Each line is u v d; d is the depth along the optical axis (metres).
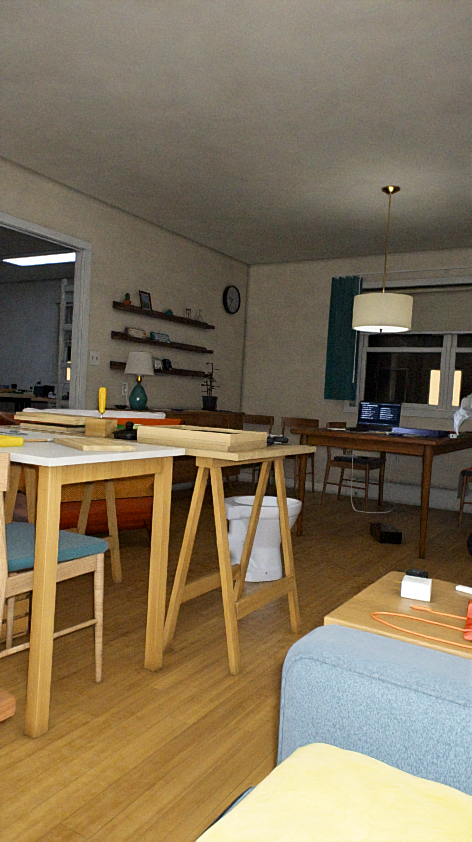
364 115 3.240
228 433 2.271
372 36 2.560
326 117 3.282
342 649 0.875
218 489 2.149
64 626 2.453
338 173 4.057
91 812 1.401
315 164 3.925
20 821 1.364
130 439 2.363
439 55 2.674
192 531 2.216
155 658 2.098
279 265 6.730
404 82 2.901
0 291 9.180
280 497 2.549
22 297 8.928
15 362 9.012
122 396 5.294
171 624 2.258
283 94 3.064
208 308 6.314
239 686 2.027
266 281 6.816
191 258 6.010
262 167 4.022
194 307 6.105
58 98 3.251
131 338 5.195
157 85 3.048
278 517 3.138
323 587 3.149
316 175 4.112
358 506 5.699
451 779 0.761
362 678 0.834
